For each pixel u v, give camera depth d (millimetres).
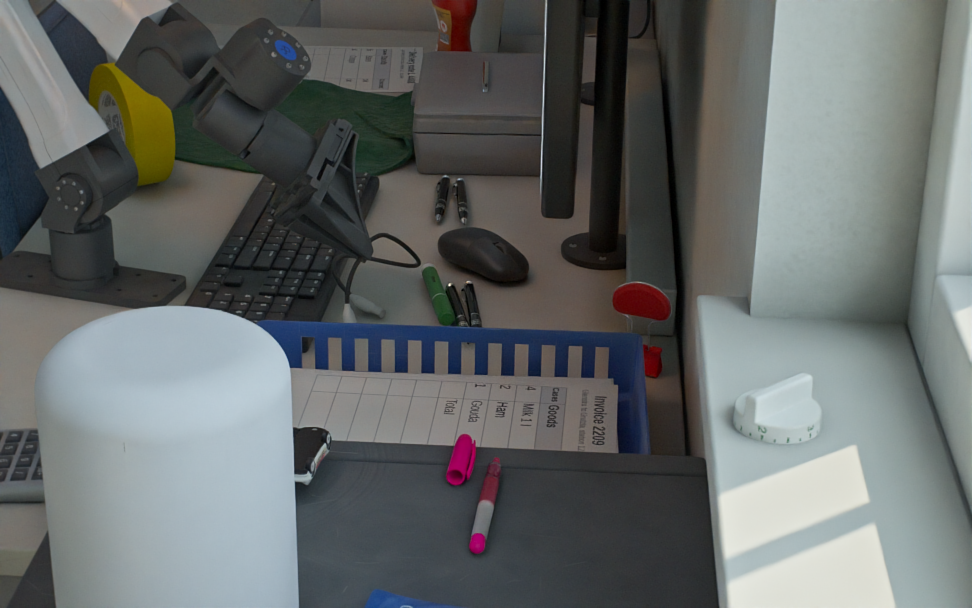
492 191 2088
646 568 1153
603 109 1844
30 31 1724
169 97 1655
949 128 938
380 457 1276
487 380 1589
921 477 879
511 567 1151
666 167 2028
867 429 923
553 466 1270
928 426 927
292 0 3293
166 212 2009
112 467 943
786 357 997
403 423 1515
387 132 2229
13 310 1768
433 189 2090
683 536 1189
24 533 1400
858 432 920
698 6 1703
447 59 2274
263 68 1620
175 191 2068
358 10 2714
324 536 1180
